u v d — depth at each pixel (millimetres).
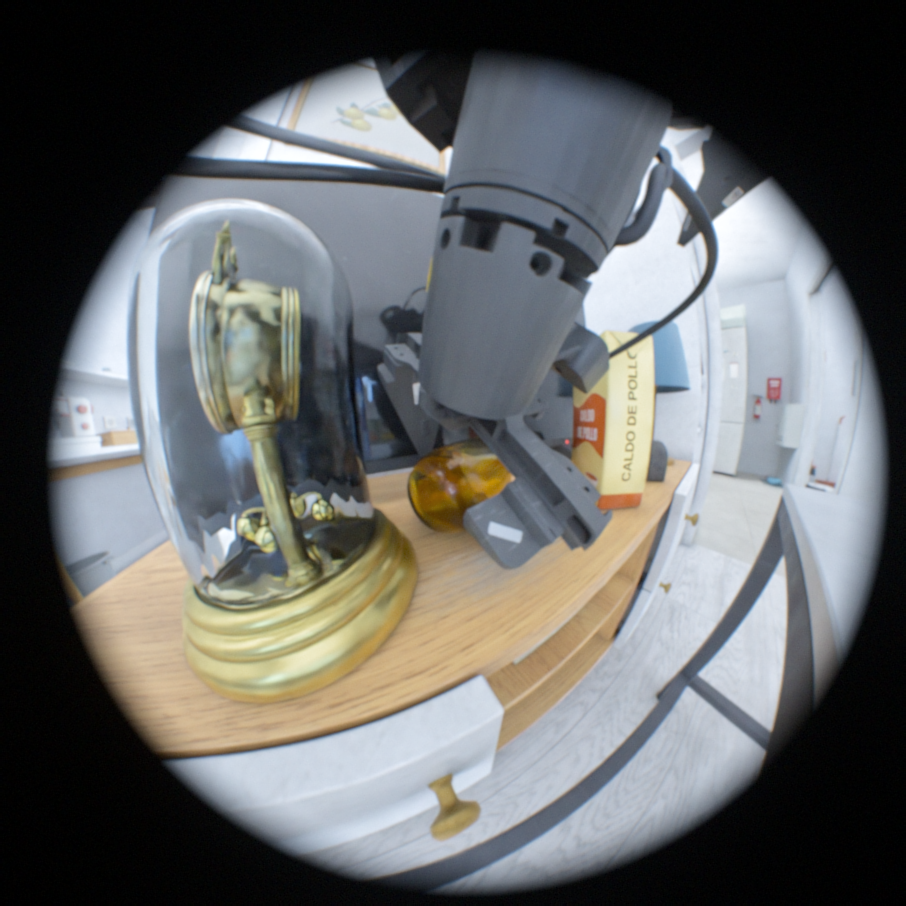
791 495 86
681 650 303
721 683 184
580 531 67
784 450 1034
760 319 981
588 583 102
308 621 55
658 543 258
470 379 62
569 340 92
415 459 243
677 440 401
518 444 82
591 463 206
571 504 63
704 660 168
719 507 932
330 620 60
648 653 333
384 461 225
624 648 370
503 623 85
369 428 209
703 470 609
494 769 180
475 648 73
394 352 112
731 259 786
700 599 417
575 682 245
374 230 150
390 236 161
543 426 338
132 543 439
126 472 457
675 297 305
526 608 92
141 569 66
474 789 149
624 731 193
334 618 61
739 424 1307
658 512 173
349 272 155
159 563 81
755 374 1236
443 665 65
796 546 54
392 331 196
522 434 79
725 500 1002
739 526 684
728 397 1363
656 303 352
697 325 286
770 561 115
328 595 64
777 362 965
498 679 163
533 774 164
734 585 400
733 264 822
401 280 184
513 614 90
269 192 78
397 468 234
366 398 201
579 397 226
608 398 163
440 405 87
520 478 80
